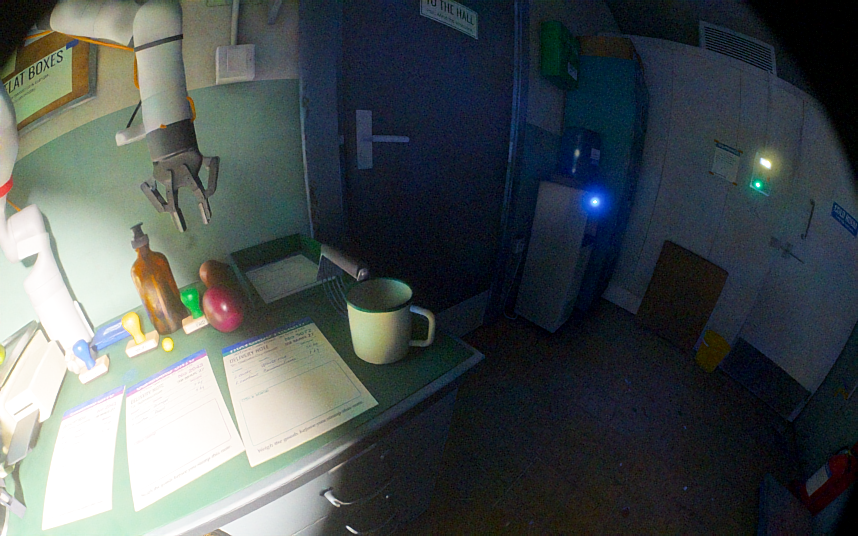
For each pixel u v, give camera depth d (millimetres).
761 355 895
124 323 302
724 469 674
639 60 781
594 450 949
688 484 698
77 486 142
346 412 280
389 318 300
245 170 535
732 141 670
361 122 646
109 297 428
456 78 730
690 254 1248
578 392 1224
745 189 742
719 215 997
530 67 877
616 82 846
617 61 760
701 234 1172
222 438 241
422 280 1142
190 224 510
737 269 996
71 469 153
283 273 555
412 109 715
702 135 846
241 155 509
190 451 222
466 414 1154
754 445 687
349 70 537
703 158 926
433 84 700
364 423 275
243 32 325
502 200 1233
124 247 415
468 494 860
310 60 451
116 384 282
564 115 1205
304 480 234
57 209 250
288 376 320
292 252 667
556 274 1427
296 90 495
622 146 1035
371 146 706
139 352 336
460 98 788
